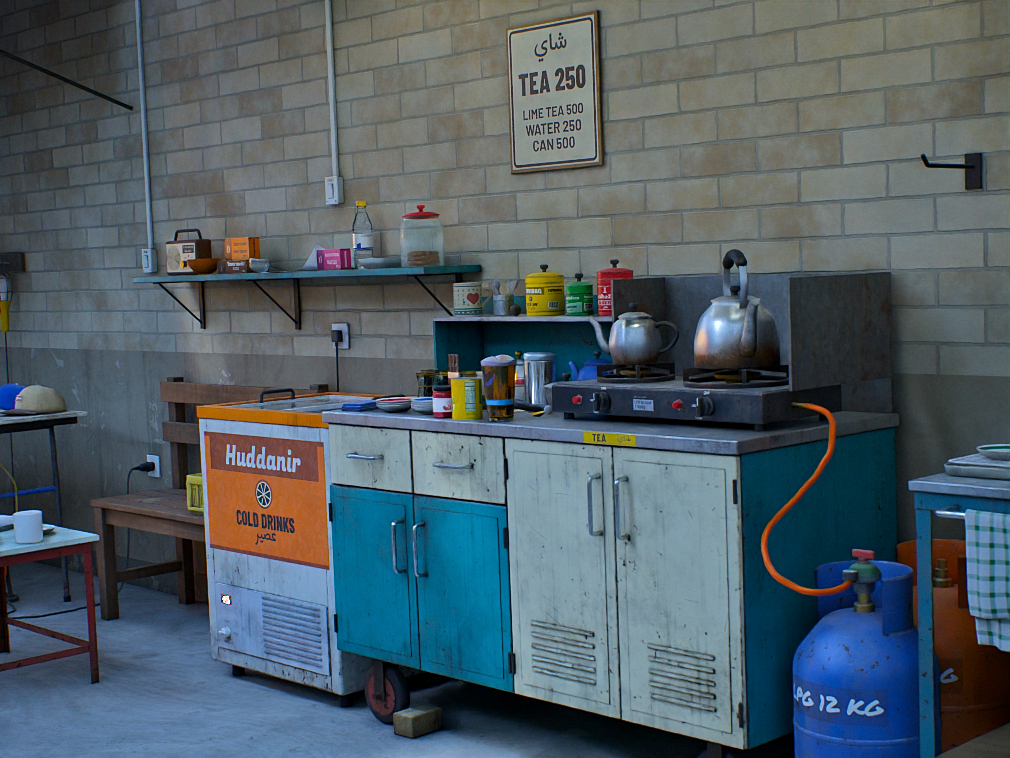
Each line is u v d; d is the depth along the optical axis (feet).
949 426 11.887
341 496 13.945
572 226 14.542
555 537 12.037
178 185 19.264
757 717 10.964
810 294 11.265
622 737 13.443
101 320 20.866
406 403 13.565
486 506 12.582
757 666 10.947
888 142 12.069
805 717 10.602
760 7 12.826
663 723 11.399
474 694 14.953
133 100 19.854
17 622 17.080
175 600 19.748
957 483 9.708
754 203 13.029
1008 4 11.269
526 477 12.214
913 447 12.127
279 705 14.826
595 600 11.784
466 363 15.137
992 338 11.572
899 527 12.274
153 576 20.433
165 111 19.342
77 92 20.844
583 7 14.225
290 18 17.372
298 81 17.359
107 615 18.711
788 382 11.616
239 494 15.391
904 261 12.053
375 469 13.567
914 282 12.005
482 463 12.575
